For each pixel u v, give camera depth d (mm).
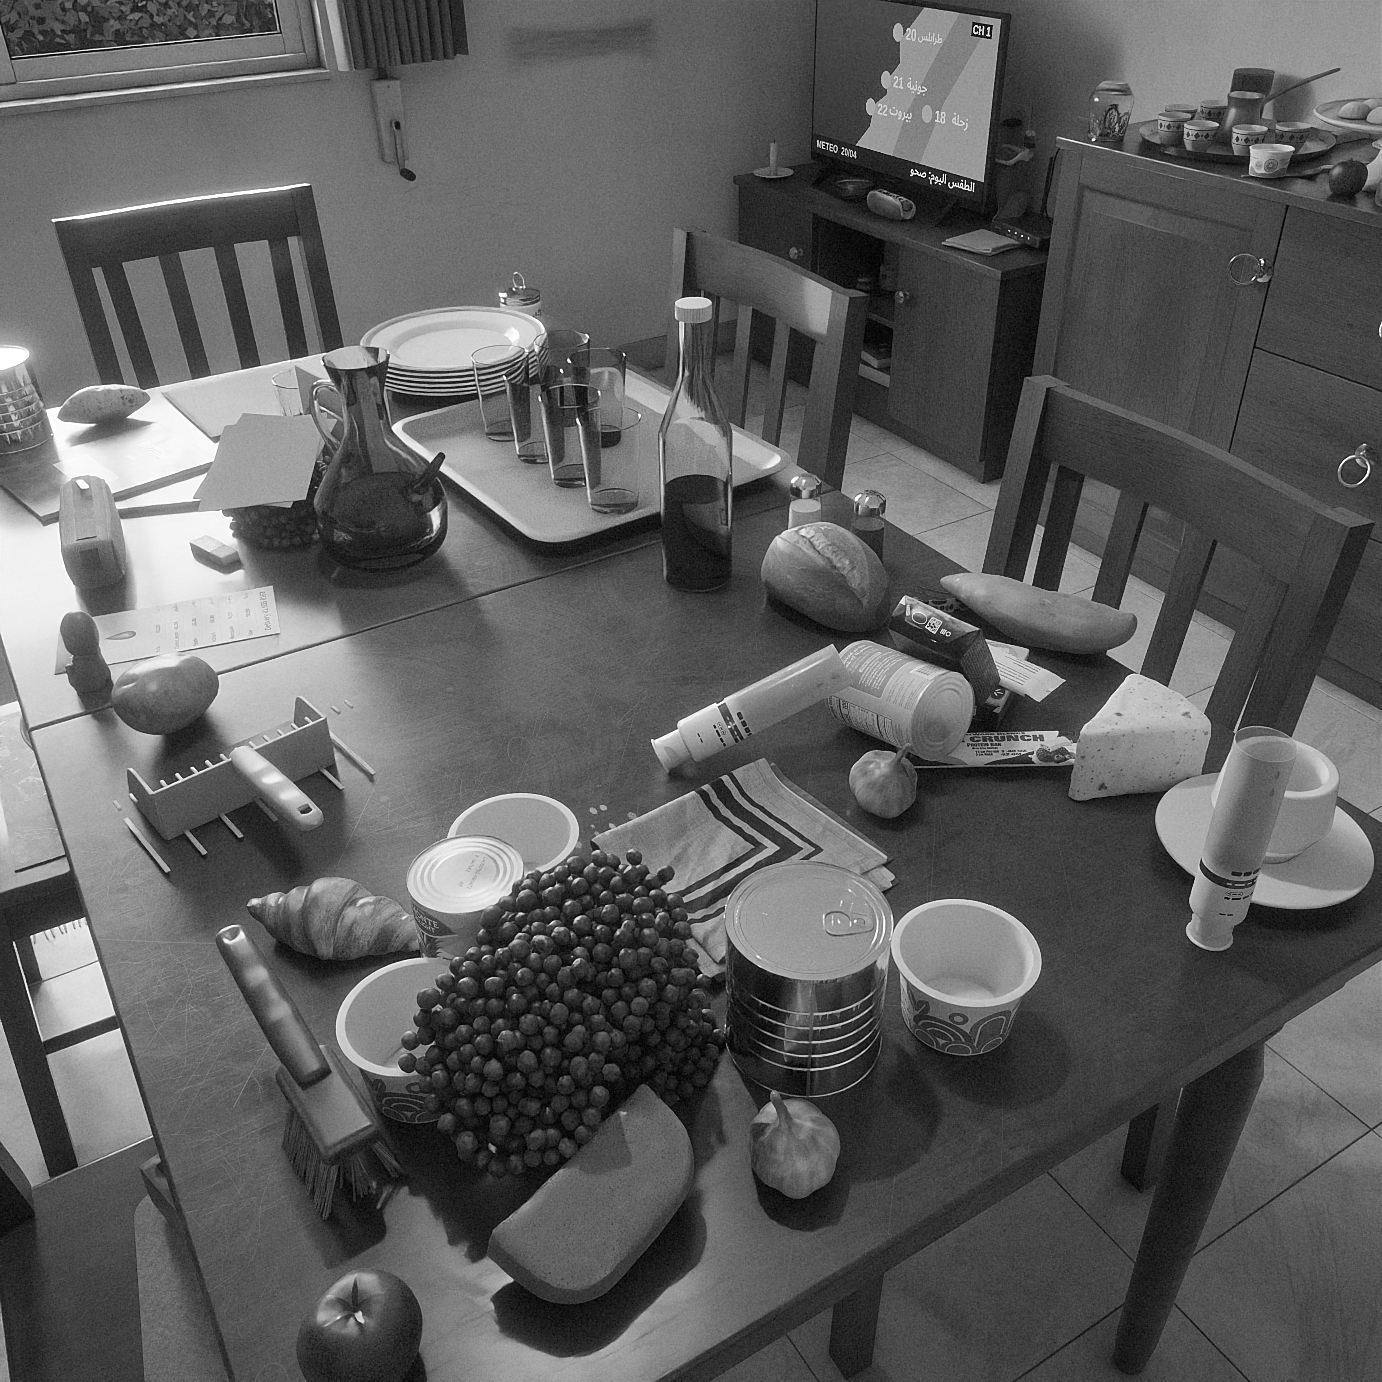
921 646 1055
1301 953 906
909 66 3245
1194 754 1030
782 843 993
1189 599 1279
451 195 3405
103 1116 1730
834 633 1265
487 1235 740
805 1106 762
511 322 1891
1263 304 2346
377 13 3008
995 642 1187
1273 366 2366
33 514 1516
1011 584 1231
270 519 1427
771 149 3649
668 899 796
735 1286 712
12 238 2932
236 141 3075
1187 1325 1465
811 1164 737
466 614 1309
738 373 1887
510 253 3567
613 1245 694
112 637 1284
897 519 3110
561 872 793
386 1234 742
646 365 3958
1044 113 3238
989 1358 1439
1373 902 946
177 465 1605
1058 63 3154
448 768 1100
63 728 1159
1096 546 2933
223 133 3052
